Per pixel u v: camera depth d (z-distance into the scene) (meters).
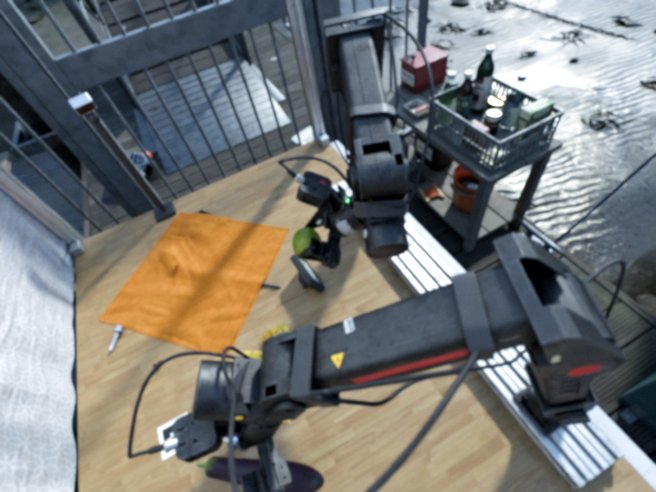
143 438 0.658
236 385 0.347
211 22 1.402
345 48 0.495
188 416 0.402
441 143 1.548
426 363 0.280
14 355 0.645
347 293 0.784
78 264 0.970
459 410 0.607
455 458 0.565
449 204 1.890
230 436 0.286
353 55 0.489
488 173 1.391
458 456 0.566
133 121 3.203
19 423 0.584
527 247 0.253
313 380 0.301
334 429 0.618
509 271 0.246
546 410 0.439
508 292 0.244
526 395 0.567
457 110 1.578
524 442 0.565
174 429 0.394
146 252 0.959
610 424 0.565
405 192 0.480
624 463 0.530
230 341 0.753
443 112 1.478
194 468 0.614
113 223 2.357
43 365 0.701
